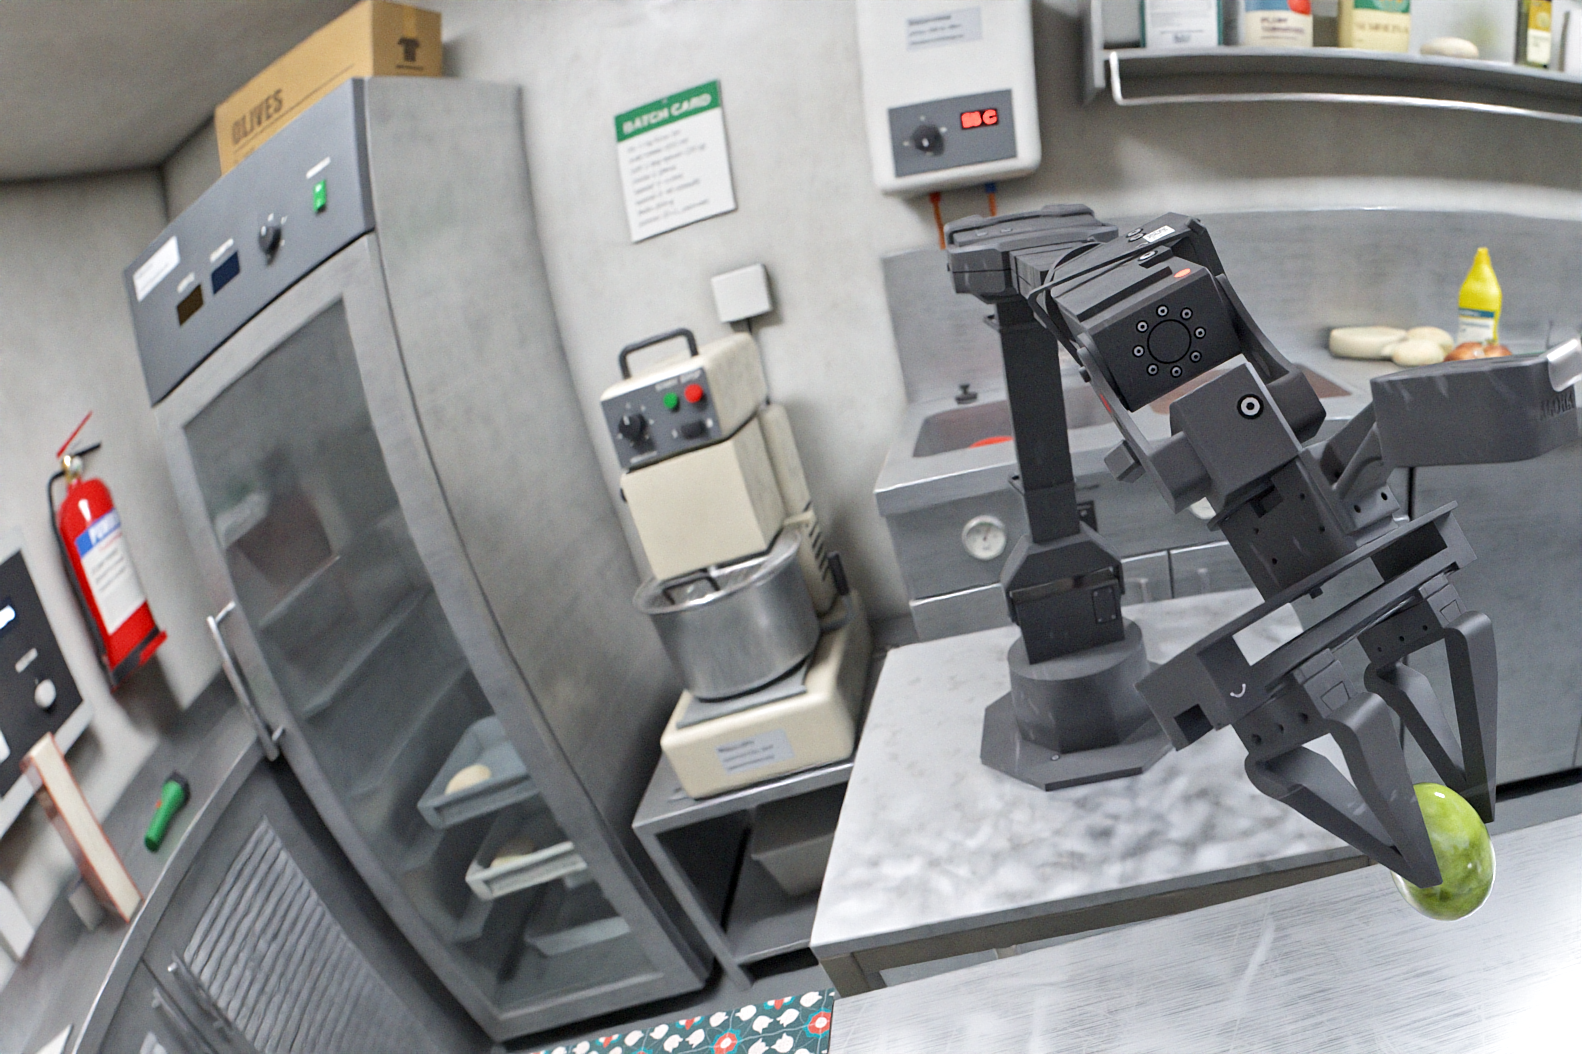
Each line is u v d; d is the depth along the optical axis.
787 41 0.892
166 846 0.494
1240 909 0.471
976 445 1.222
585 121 0.798
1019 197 1.265
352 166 0.353
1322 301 1.594
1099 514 1.207
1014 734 0.757
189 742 0.670
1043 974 0.435
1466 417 0.202
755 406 1.143
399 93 0.370
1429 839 0.296
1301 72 1.247
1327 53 1.069
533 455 0.988
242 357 0.386
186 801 0.568
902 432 1.274
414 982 1.108
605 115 0.812
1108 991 0.428
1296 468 0.249
